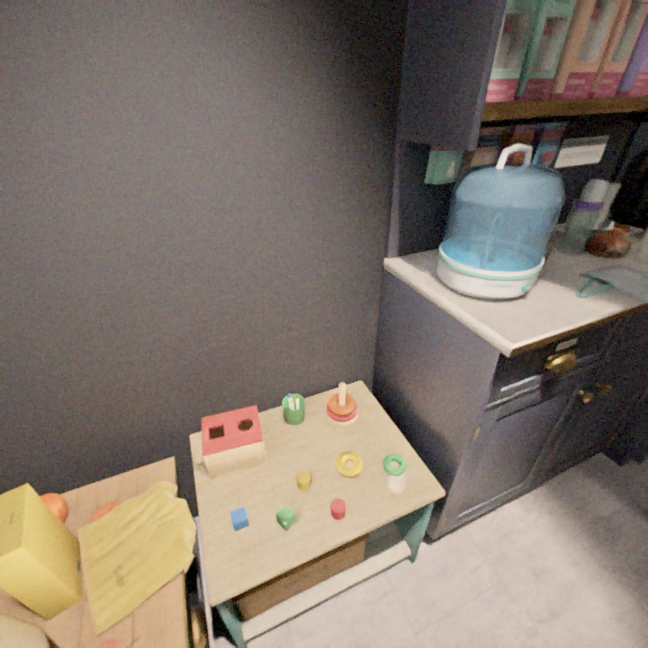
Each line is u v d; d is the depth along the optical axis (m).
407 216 0.909
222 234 0.761
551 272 0.865
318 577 0.994
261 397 1.069
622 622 0.980
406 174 0.843
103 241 0.678
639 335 0.898
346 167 0.791
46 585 0.617
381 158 0.813
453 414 0.839
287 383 1.081
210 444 0.849
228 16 0.577
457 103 0.613
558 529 1.191
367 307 1.045
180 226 0.719
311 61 0.656
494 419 0.810
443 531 1.102
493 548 1.147
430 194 0.901
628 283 0.784
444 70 0.623
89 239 0.667
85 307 0.729
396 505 0.820
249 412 0.933
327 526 0.783
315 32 0.635
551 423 0.984
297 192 0.777
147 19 0.541
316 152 0.748
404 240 0.947
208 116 0.638
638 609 1.004
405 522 1.074
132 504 0.821
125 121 0.596
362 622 0.994
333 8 0.627
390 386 1.120
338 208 0.837
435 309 0.809
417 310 0.878
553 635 0.961
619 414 1.199
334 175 0.790
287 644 0.958
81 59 0.536
